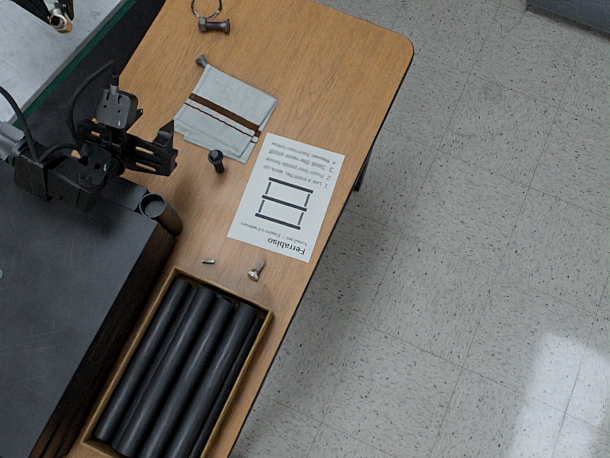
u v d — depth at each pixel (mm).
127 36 1680
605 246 1769
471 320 1702
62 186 765
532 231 1781
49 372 806
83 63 1654
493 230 1781
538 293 1726
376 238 1772
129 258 852
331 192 1026
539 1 1918
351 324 1697
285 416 1623
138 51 1106
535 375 1659
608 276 1742
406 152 1853
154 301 921
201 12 1132
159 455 851
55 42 1109
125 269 848
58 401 795
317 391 1643
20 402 794
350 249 1761
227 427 914
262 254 994
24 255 853
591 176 1834
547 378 1657
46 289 839
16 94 1077
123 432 878
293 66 1099
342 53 1107
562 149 1859
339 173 1037
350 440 1606
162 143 863
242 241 1000
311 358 1669
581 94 1916
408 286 1730
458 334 1691
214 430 866
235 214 1014
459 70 1939
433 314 1707
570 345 1684
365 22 1127
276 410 1627
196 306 907
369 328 1694
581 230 1783
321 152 1048
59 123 1600
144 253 869
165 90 1083
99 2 1136
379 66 1100
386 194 1812
